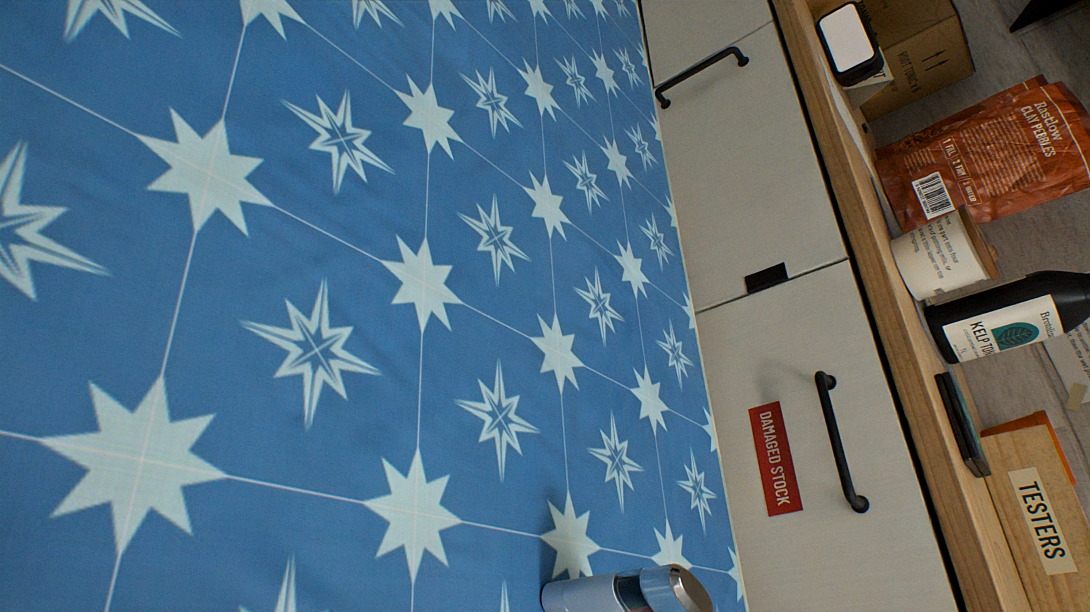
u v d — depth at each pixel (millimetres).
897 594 672
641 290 535
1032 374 1173
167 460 206
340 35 343
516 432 347
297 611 222
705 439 535
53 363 191
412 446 287
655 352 516
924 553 672
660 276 577
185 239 236
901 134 1510
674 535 442
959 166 1149
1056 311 862
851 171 890
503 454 333
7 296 187
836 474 753
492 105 445
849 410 772
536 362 383
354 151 322
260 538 221
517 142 455
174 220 235
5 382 180
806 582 727
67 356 194
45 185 205
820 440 778
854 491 704
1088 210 1223
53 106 215
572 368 412
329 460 252
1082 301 855
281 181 280
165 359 216
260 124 281
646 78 742
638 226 576
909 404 732
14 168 200
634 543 400
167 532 199
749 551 776
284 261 267
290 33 314
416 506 278
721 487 528
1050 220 1255
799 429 798
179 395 216
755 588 756
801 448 788
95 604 179
